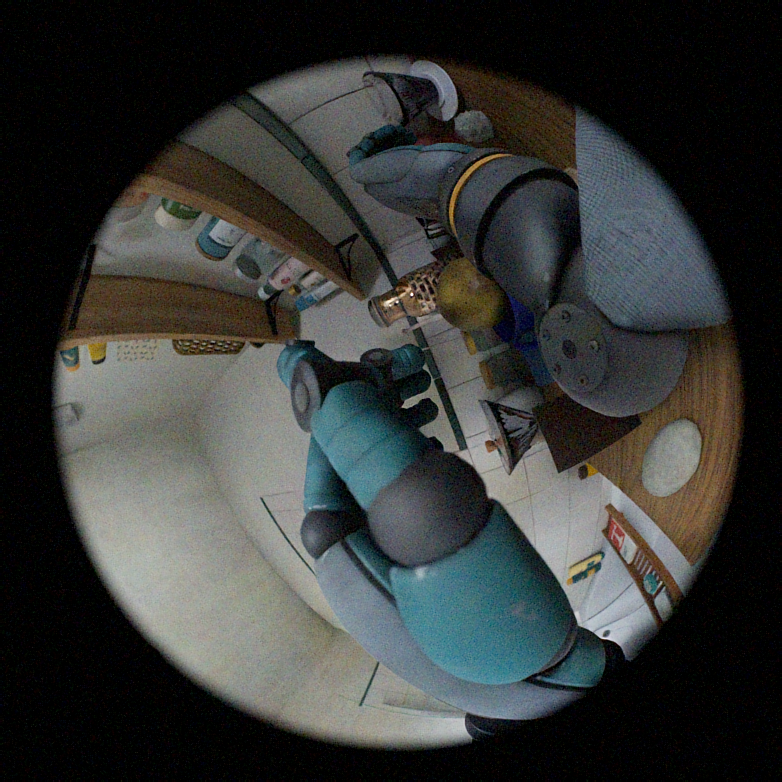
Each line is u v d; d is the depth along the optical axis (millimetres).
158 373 408
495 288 127
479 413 540
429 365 549
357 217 352
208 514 866
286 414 717
